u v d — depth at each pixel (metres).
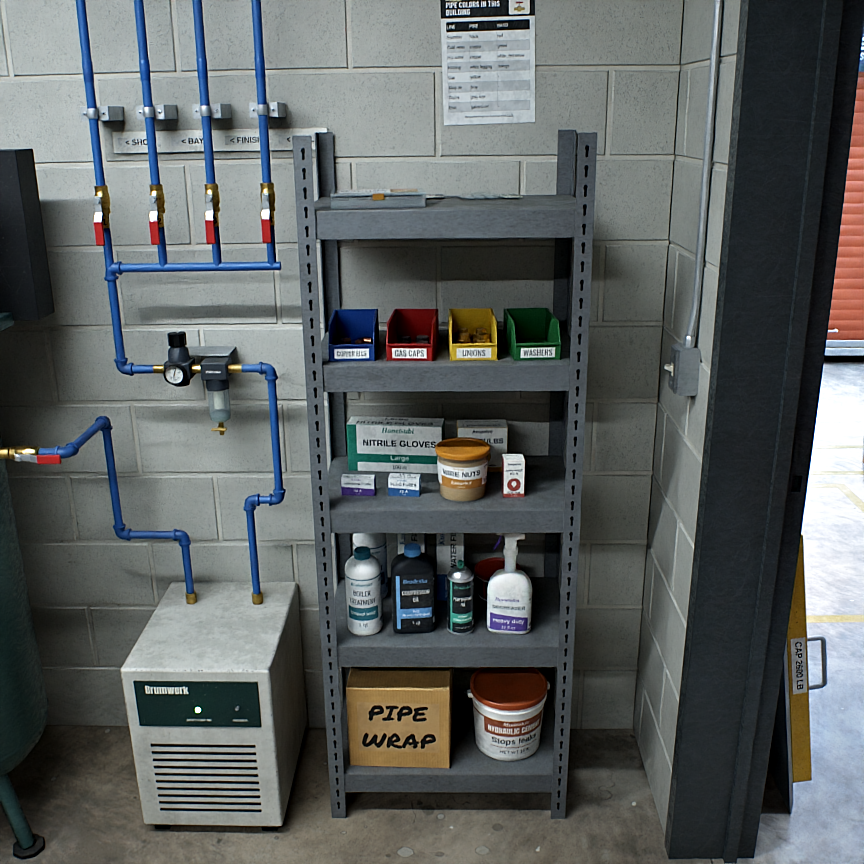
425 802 2.437
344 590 2.480
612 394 2.379
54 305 2.330
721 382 1.836
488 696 2.349
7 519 2.171
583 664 2.645
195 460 2.462
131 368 2.246
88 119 2.075
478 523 2.104
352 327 2.194
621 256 2.263
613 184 2.207
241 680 2.169
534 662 2.222
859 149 6.143
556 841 2.297
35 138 2.196
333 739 2.303
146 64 2.017
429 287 2.298
